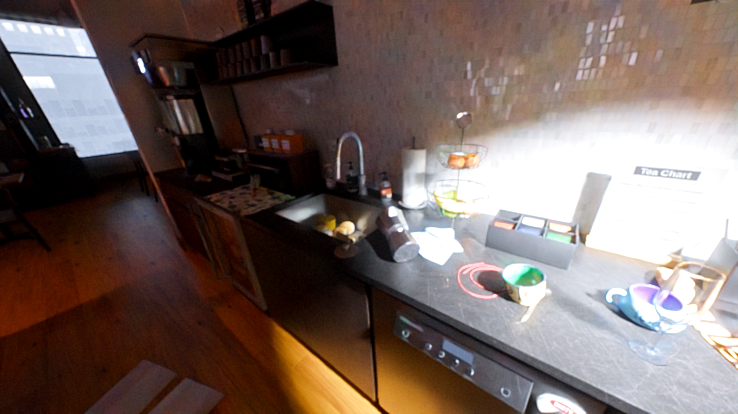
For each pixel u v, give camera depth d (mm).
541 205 992
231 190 1633
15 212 2531
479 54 934
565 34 776
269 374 1363
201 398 1254
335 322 1078
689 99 675
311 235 1027
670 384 452
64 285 2168
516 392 574
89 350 1557
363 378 1112
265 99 1882
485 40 907
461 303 652
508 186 1042
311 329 1285
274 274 1324
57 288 2135
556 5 765
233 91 2126
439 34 993
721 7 597
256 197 1484
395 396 988
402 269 794
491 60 918
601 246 837
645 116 736
